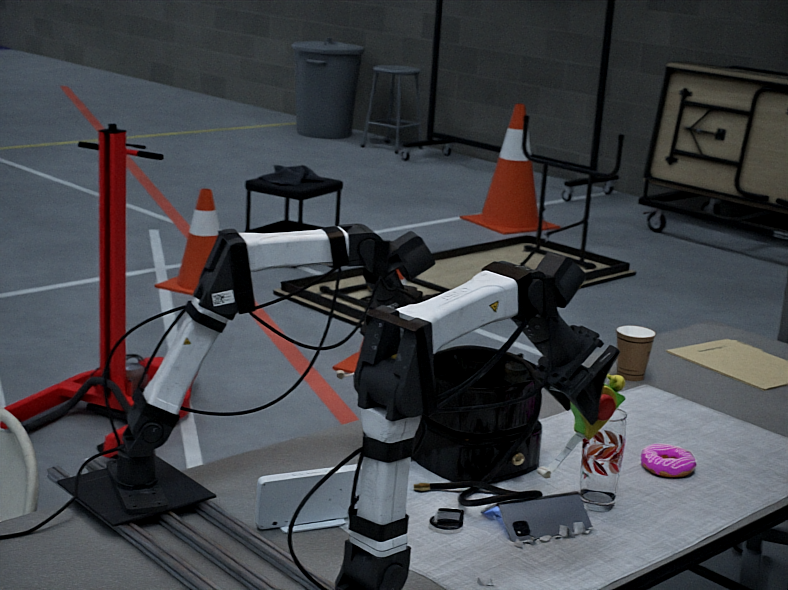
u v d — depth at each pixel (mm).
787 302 3303
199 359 2147
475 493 2323
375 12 10203
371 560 1723
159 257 6474
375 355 1670
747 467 2512
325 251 2160
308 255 2155
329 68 9899
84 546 2048
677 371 3036
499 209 7519
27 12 14075
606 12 8176
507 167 7491
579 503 2230
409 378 1634
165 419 2148
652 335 2956
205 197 5895
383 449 1674
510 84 9324
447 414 2344
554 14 8941
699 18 8129
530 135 9265
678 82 7934
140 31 12582
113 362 4346
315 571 2017
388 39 10146
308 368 2139
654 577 2093
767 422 2754
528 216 7530
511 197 7493
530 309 1786
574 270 1863
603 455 2239
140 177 8278
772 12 7765
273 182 6427
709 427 2702
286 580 1984
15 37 14348
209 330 2134
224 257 2089
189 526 2091
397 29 10057
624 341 2925
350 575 1747
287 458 2422
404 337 1640
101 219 4224
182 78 12204
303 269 6424
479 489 2340
